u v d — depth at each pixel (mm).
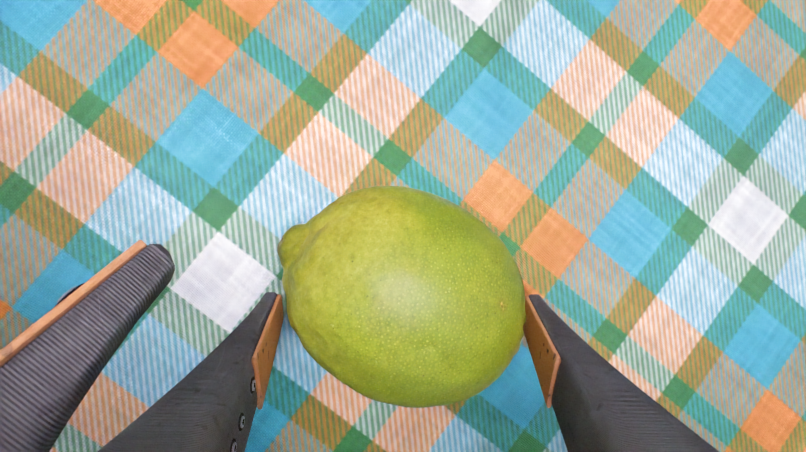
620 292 185
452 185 178
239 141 169
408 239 123
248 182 169
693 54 190
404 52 176
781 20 195
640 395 109
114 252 163
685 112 189
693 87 190
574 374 117
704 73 191
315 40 172
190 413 99
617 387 111
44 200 161
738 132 192
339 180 173
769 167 194
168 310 165
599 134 185
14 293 159
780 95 195
